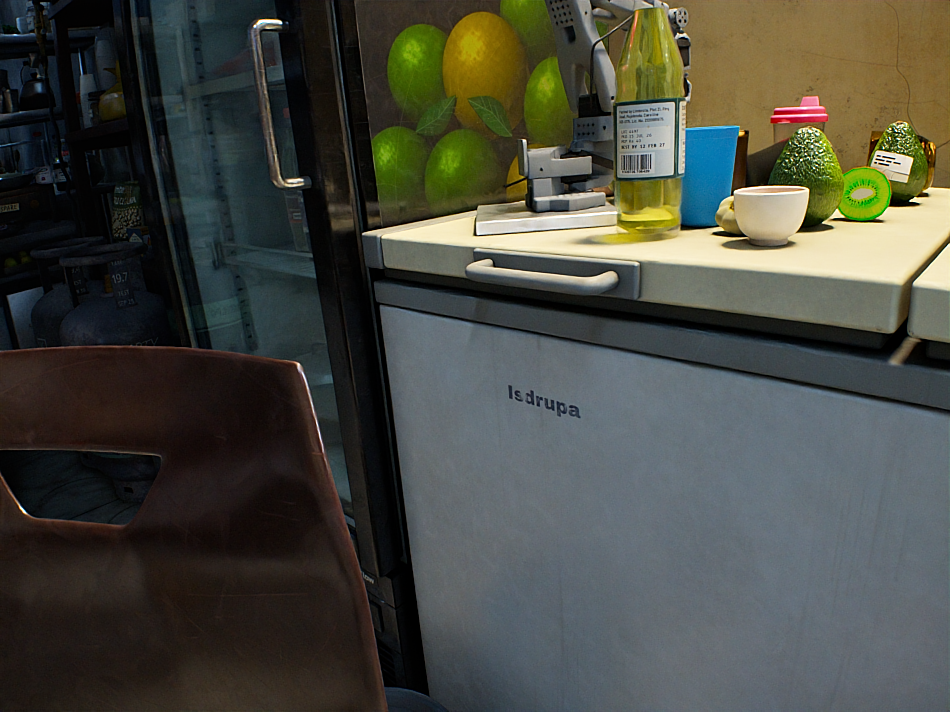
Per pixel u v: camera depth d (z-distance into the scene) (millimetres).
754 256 551
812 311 500
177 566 370
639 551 693
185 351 376
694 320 587
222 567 358
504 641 901
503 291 731
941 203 770
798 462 549
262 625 353
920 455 481
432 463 897
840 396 511
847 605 552
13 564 393
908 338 521
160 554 373
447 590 960
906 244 558
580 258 620
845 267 494
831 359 506
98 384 390
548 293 689
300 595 340
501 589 872
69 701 407
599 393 668
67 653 400
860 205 669
